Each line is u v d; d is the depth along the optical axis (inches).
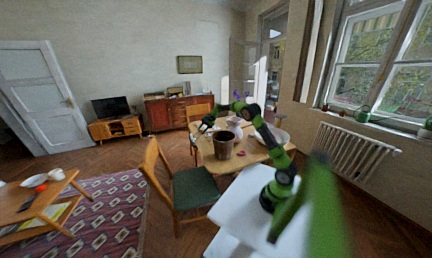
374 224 33.73
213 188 35.13
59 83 63.00
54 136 71.40
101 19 66.95
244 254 30.51
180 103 100.17
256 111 19.15
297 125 78.68
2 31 49.66
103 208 41.64
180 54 98.00
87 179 54.86
